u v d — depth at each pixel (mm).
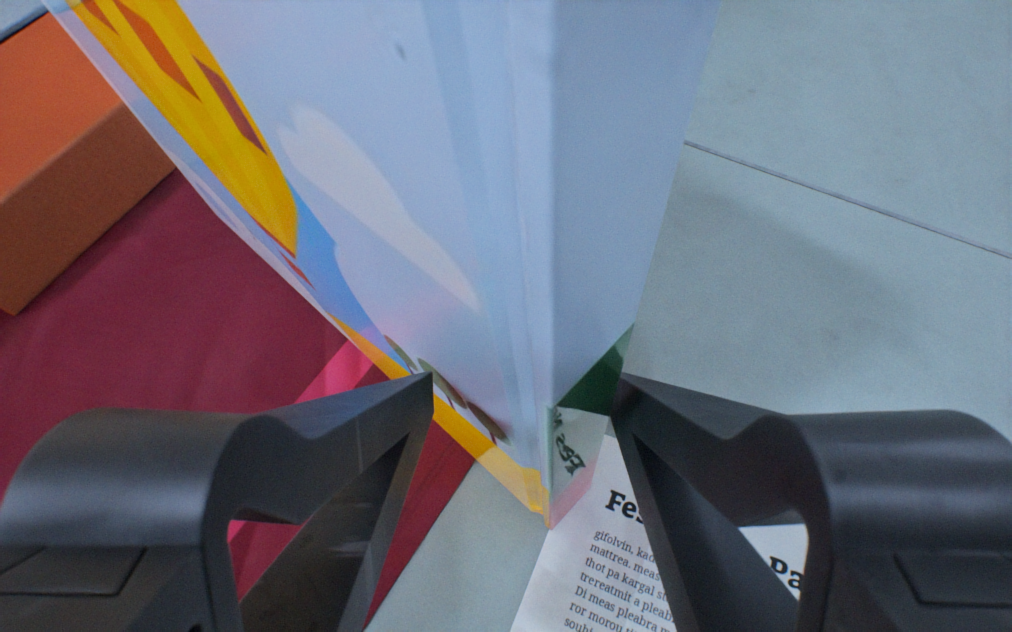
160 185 276
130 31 106
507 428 112
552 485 123
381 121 52
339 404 90
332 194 83
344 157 67
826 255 227
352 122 57
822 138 260
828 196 243
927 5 304
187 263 249
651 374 207
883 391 197
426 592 175
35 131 238
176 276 246
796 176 250
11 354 231
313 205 97
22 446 210
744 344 210
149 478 51
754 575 83
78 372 224
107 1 102
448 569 178
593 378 87
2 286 230
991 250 222
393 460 103
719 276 226
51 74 258
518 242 54
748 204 244
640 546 177
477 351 86
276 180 105
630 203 52
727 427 74
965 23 294
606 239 53
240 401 212
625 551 176
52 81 255
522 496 171
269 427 60
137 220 265
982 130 255
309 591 82
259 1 52
